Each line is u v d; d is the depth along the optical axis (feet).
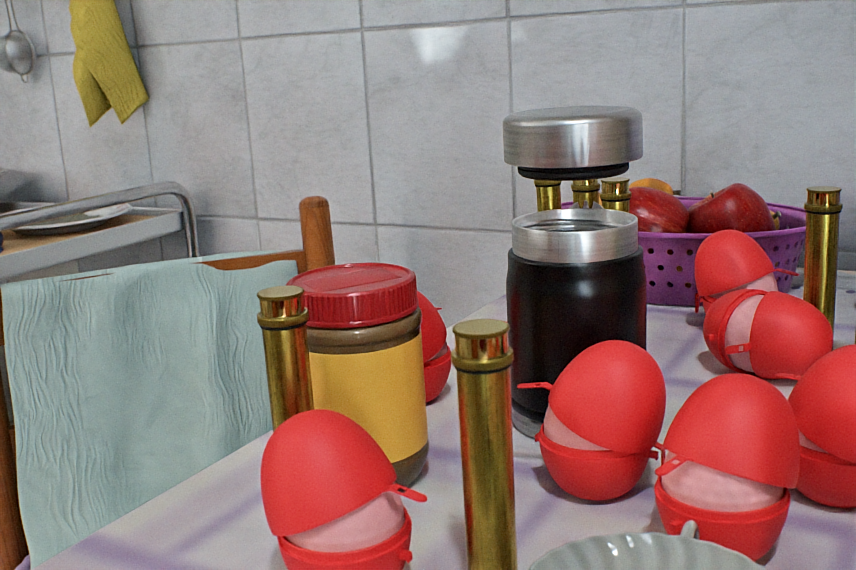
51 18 4.778
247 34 4.151
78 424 3.321
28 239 4.099
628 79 3.325
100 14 4.324
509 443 1.266
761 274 2.336
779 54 3.046
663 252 2.682
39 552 3.178
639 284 1.808
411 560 1.468
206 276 3.458
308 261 3.526
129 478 3.384
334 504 1.273
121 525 1.632
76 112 4.845
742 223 2.669
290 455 1.299
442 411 2.062
